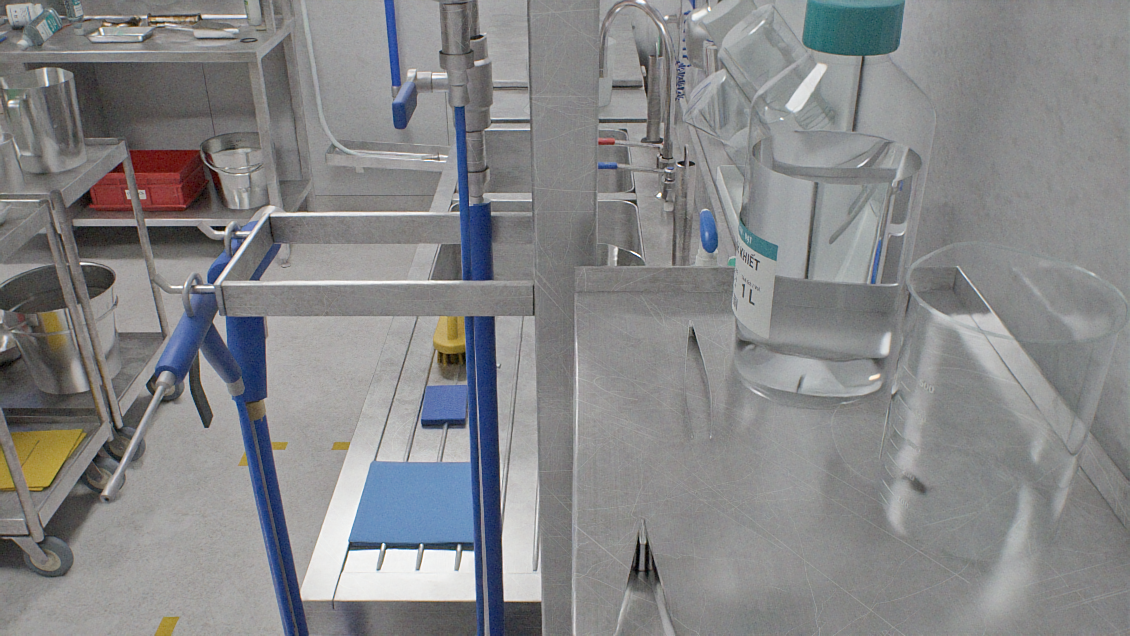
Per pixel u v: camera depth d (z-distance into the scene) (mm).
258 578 2527
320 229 924
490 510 1029
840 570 474
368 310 802
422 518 1347
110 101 4365
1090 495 522
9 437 2288
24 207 2474
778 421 584
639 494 526
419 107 4360
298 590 1074
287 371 3407
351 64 4274
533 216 757
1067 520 505
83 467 2629
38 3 4153
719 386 618
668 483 534
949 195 791
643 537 469
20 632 2373
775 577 471
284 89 4330
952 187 785
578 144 728
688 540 494
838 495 524
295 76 4241
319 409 3200
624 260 1715
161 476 2899
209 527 2700
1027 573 472
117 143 2894
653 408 597
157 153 4322
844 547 489
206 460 2966
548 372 822
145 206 4130
